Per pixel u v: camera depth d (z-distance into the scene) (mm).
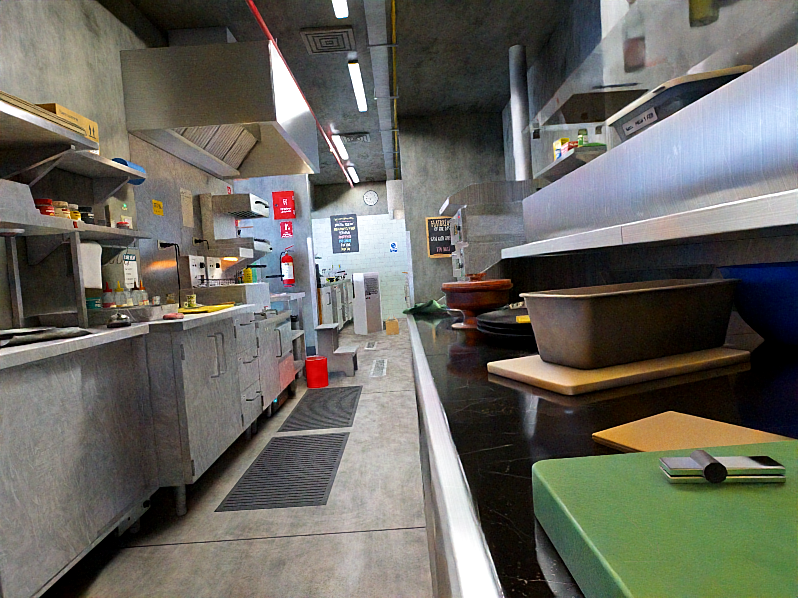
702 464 263
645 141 922
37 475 1464
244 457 2883
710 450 304
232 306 2992
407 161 6293
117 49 3117
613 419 466
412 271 6363
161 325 2126
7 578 1333
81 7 2772
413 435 3064
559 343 650
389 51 4331
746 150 662
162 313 2311
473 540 277
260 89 3146
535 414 497
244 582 1688
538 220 1647
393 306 10595
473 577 245
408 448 2847
